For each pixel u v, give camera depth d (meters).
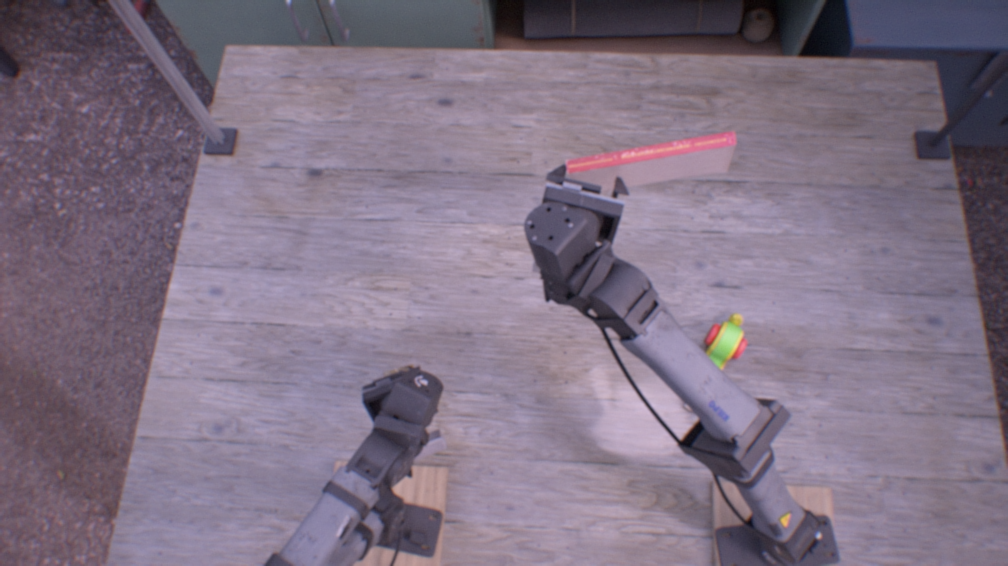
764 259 1.390
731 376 1.313
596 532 1.229
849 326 1.336
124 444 2.081
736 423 0.855
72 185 2.394
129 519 1.268
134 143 2.438
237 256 1.440
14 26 2.650
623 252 1.407
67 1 1.046
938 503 1.220
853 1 1.923
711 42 1.999
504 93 1.548
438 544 1.218
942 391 1.286
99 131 2.461
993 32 1.870
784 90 1.522
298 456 1.295
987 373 1.294
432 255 1.422
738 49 1.988
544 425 1.296
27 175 2.418
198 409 1.333
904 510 1.219
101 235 2.325
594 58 1.570
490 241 1.428
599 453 1.275
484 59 1.582
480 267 1.409
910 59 1.934
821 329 1.336
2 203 2.379
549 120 1.520
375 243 1.437
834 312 1.347
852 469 1.246
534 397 1.315
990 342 2.077
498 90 1.551
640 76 1.549
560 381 1.323
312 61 1.600
